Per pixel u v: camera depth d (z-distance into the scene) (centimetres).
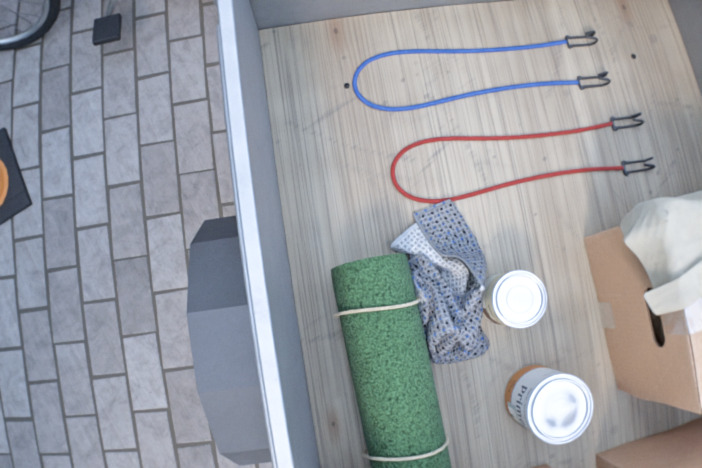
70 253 131.9
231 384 84.6
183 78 138.6
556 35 94.5
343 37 94.3
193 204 133.6
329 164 90.9
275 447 54.7
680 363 63.9
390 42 94.2
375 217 89.6
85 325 129.4
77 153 135.9
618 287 78.5
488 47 94.1
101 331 129.1
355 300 75.9
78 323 129.3
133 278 131.0
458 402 85.2
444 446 74.1
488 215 89.6
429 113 92.2
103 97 138.2
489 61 93.7
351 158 91.0
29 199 132.7
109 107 137.6
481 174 90.6
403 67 93.4
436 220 88.9
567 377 74.1
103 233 132.8
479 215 89.6
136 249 132.0
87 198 133.9
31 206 133.7
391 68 93.4
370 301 75.1
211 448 125.2
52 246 132.3
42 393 126.7
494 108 92.4
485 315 85.3
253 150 63.7
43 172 135.2
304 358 86.3
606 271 81.7
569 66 93.6
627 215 72.0
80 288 130.8
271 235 69.4
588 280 88.0
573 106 92.5
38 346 128.4
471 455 83.9
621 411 84.7
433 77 93.2
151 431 125.6
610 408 84.8
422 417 73.4
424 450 72.4
